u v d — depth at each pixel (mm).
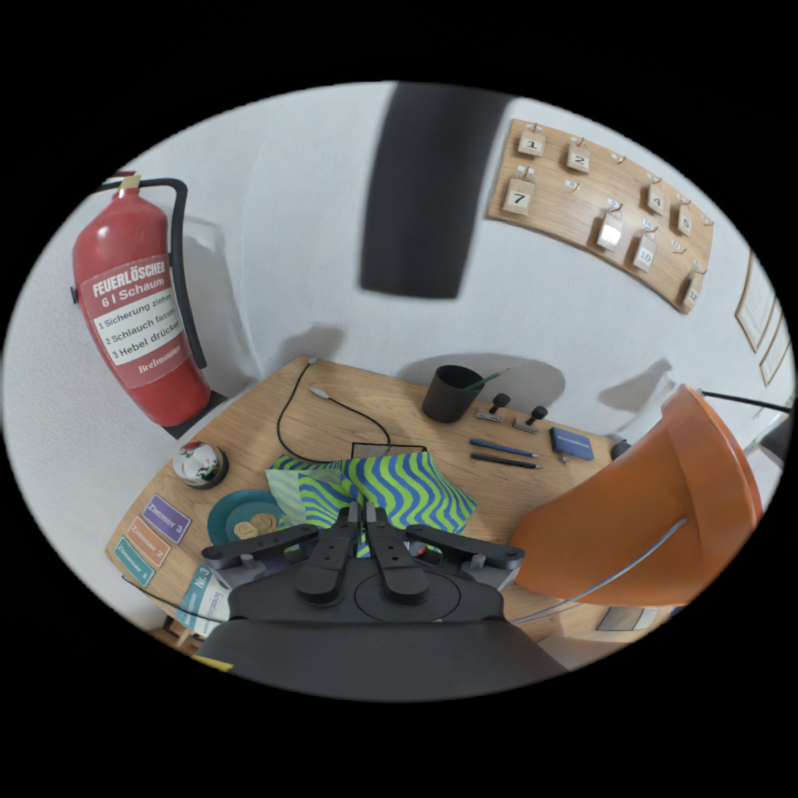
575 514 126
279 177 168
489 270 269
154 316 152
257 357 578
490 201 176
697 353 172
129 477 213
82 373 108
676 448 56
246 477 227
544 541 136
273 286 385
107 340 105
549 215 155
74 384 93
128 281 89
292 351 517
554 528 138
